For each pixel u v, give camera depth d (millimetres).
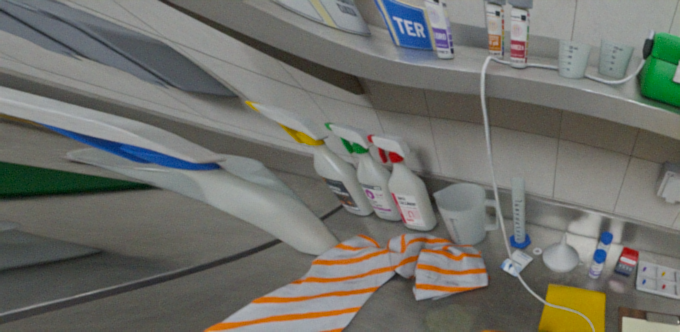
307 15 283
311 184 686
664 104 298
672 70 266
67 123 324
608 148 564
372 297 474
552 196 687
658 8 348
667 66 264
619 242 758
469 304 528
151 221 518
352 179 542
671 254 768
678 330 591
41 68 610
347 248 511
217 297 414
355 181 552
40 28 495
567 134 550
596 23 377
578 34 394
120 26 503
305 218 439
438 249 575
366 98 509
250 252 505
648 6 348
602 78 346
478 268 570
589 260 695
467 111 525
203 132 636
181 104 607
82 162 596
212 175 368
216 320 391
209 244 498
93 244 474
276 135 624
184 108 614
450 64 273
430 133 572
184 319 389
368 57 250
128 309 395
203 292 418
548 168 623
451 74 259
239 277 441
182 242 494
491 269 605
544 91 270
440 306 506
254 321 388
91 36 484
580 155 586
